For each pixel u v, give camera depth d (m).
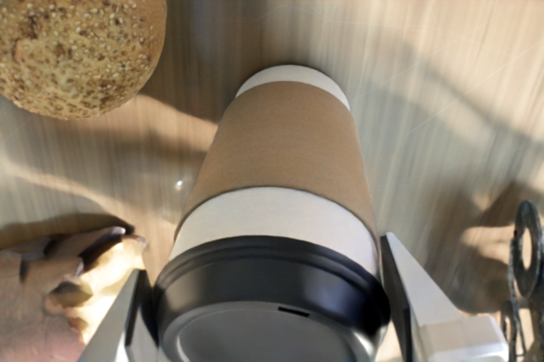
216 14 0.232
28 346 0.292
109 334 0.165
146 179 0.290
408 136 0.261
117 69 0.213
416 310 0.157
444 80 0.242
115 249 0.292
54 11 0.196
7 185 0.300
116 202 0.301
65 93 0.215
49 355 0.290
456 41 0.231
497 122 0.253
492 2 0.219
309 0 0.225
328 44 0.236
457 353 0.138
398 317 0.172
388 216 0.293
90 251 0.292
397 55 0.237
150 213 0.304
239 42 0.239
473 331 0.142
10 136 0.279
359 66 0.241
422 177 0.276
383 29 0.230
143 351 0.174
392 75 0.243
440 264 0.312
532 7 0.219
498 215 0.287
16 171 0.293
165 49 0.243
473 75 0.240
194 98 0.258
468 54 0.234
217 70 0.248
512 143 0.259
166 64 0.248
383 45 0.234
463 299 0.329
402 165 0.272
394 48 0.235
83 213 0.309
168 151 0.277
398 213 0.291
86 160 0.285
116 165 0.286
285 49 0.239
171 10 0.232
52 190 0.300
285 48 0.239
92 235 0.298
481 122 0.254
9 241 0.328
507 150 0.262
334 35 0.233
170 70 0.249
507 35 0.227
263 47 0.239
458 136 0.259
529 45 0.229
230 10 0.230
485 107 0.249
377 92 0.248
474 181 0.275
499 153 0.263
